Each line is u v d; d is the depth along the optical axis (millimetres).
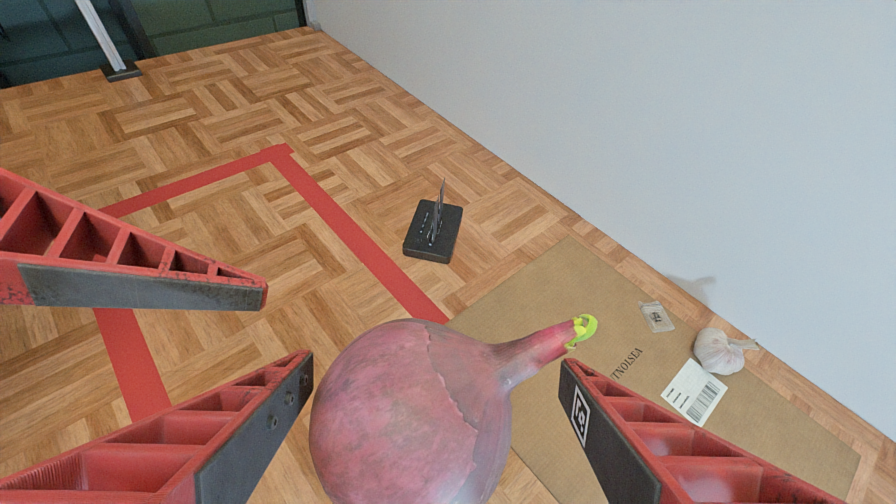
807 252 446
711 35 419
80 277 122
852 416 485
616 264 609
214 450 80
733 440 449
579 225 657
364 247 586
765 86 405
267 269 546
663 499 76
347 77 899
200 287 136
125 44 1230
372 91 870
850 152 380
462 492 116
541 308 540
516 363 132
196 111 764
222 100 796
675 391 480
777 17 375
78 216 130
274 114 781
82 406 415
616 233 632
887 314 417
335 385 126
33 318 471
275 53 940
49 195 130
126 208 592
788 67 385
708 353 482
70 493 66
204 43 1367
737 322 548
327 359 471
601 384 123
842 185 396
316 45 985
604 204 624
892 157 361
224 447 82
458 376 127
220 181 648
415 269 568
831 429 472
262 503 375
